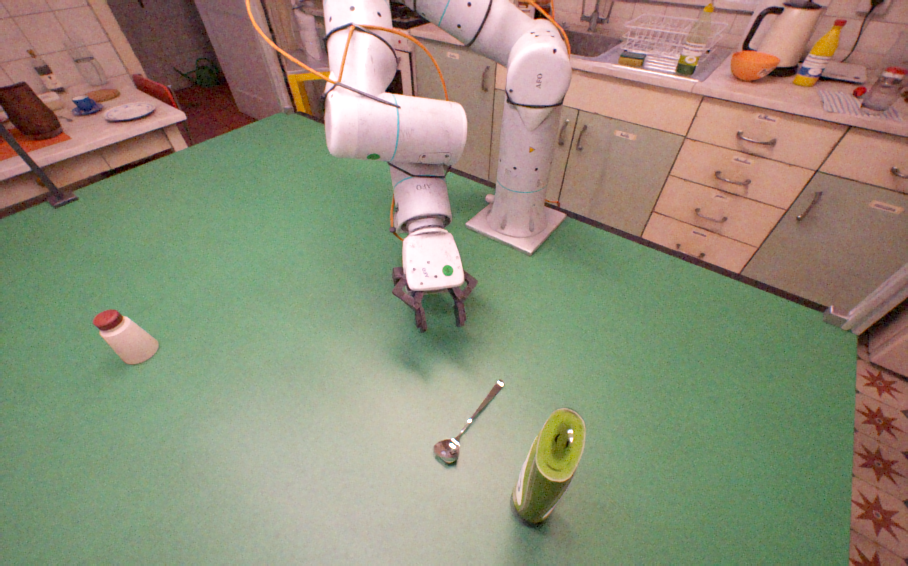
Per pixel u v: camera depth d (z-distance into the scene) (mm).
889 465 1330
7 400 679
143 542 527
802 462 591
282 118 1521
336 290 858
